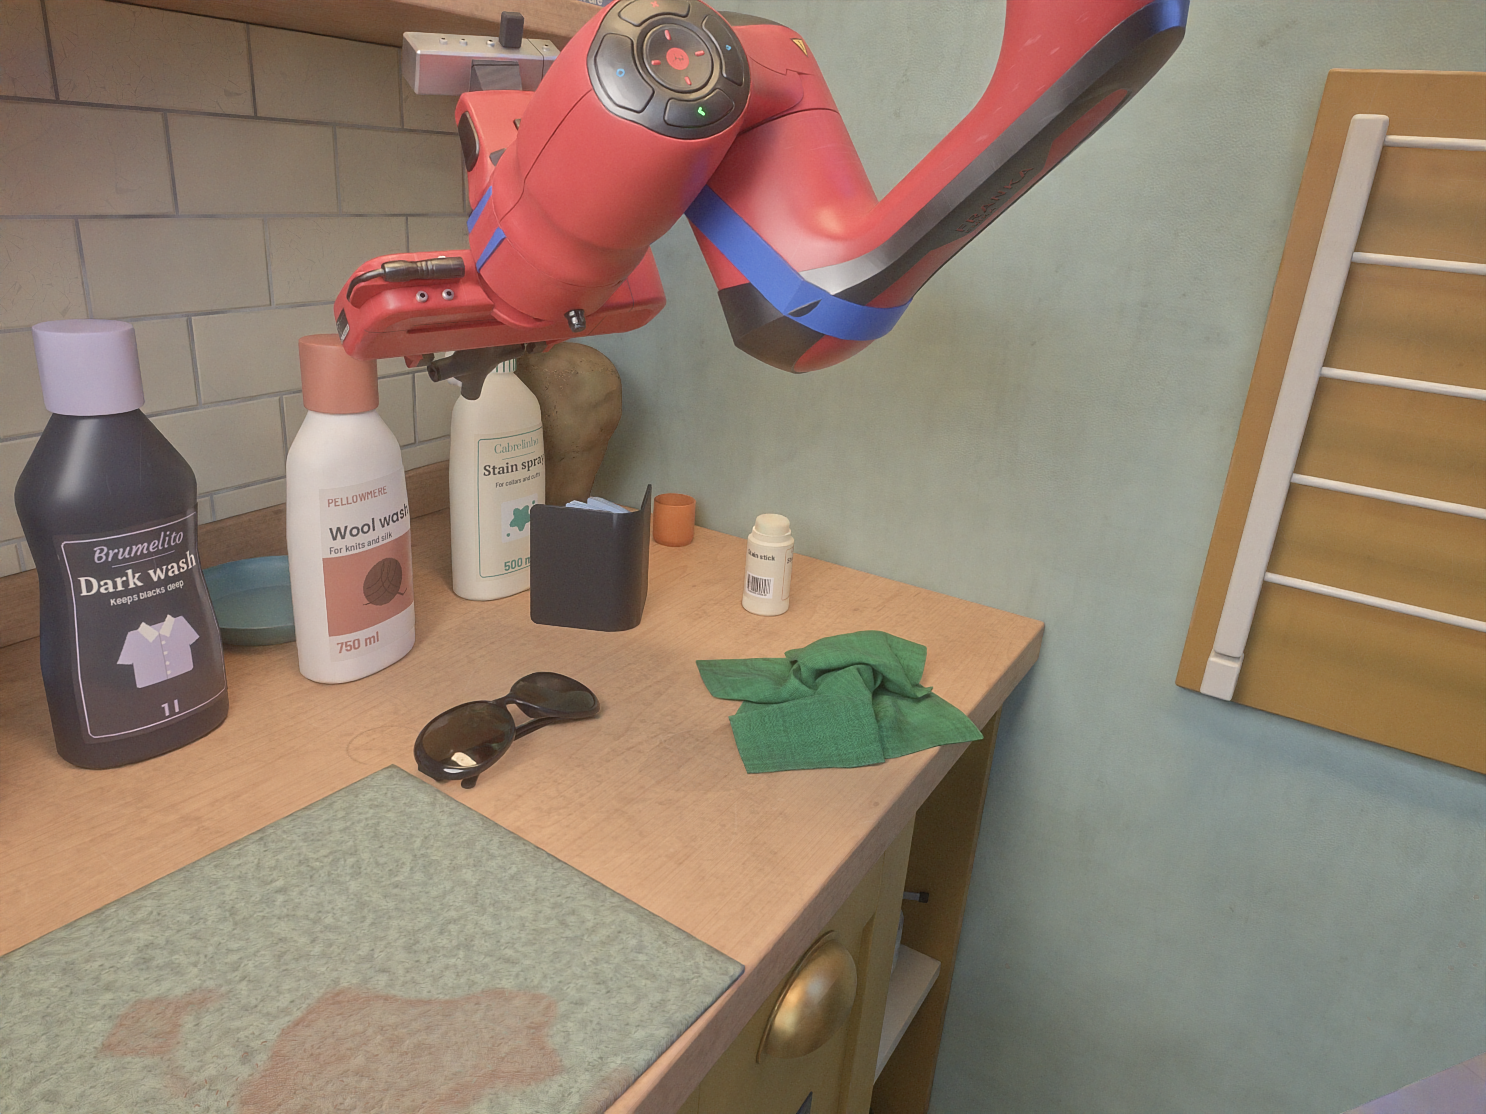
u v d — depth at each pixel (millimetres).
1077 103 419
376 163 930
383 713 705
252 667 752
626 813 619
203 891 523
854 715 699
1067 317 856
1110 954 999
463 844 573
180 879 530
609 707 735
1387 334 729
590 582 835
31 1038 434
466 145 565
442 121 982
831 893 589
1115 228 818
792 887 567
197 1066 428
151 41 743
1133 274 821
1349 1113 530
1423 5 684
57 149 709
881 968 750
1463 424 721
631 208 471
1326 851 867
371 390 695
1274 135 746
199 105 784
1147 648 898
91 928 494
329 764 644
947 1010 1121
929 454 953
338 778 631
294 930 504
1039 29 410
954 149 450
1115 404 855
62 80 701
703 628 869
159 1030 444
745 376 1033
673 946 511
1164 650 891
